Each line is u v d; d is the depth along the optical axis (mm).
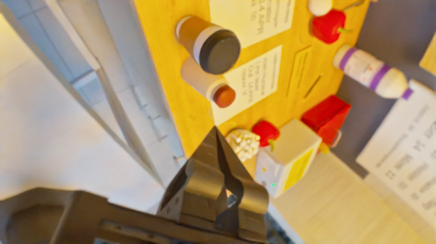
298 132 786
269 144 703
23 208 381
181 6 336
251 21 428
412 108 658
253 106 628
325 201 999
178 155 983
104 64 1229
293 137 774
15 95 276
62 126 345
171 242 101
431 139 637
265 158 780
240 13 402
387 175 860
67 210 84
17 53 249
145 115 1624
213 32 283
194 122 526
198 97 481
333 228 917
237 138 587
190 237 101
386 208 936
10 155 319
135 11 315
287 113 781
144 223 95
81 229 80
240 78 515
